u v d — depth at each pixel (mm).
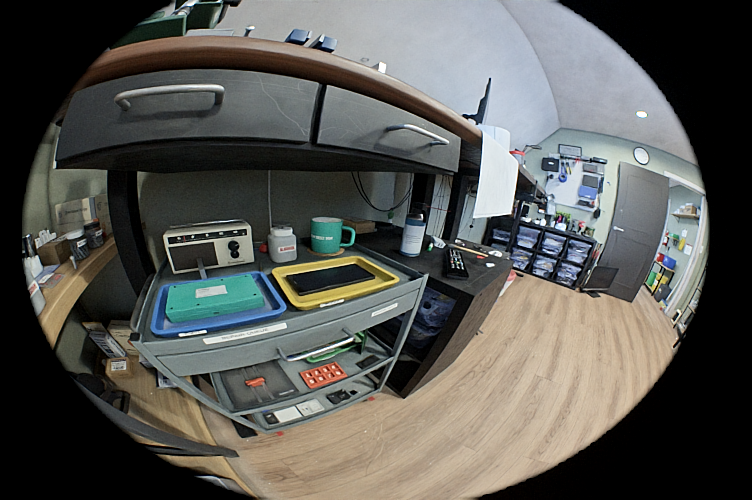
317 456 268
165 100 78
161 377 331
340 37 475
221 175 685
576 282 1549
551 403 369
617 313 903
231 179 717
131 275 266
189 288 236
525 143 1882
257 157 251
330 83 166
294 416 398
